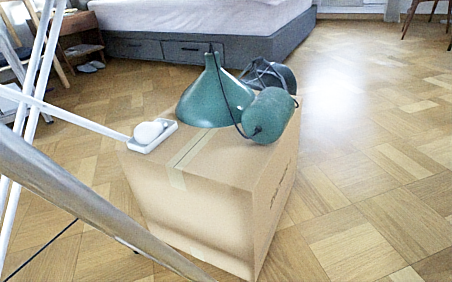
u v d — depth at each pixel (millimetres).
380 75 1909
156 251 300
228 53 2030
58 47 2222
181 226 725
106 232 669
